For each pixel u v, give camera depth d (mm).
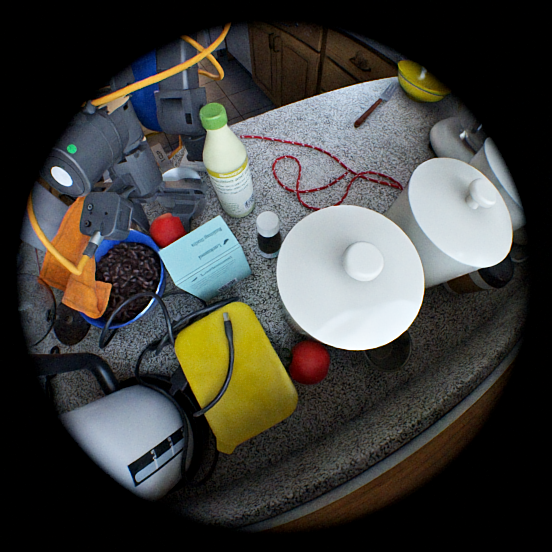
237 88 1812
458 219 207
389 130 467
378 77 725
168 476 215
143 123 1508
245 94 1784
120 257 338
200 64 1961
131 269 334
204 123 240
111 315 290
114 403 227
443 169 228
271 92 1543
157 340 349
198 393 267
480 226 204
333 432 301
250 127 474
